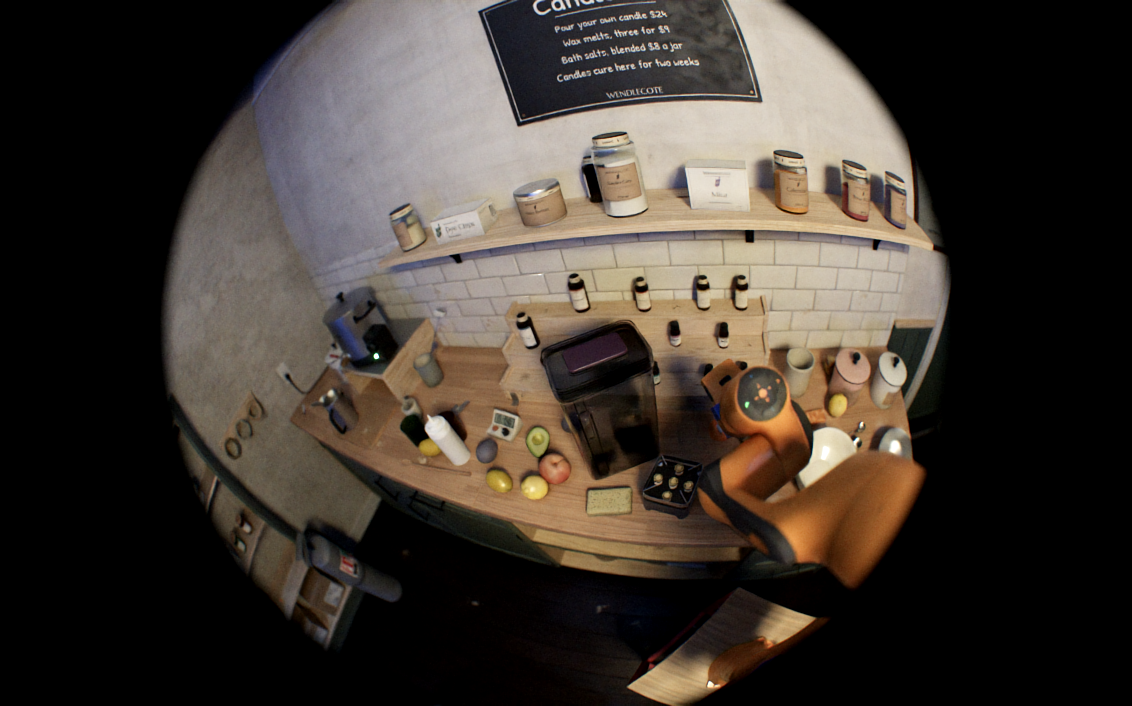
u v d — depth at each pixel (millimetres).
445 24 605
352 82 768
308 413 1381
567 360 682
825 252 714
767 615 427
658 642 931
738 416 376
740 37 441
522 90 718
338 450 1144
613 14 511
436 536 1672
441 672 877
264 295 1271
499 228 854
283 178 1143
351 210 1158
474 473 945
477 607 1270
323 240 1328
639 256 946
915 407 916
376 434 1146
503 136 833
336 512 1570
